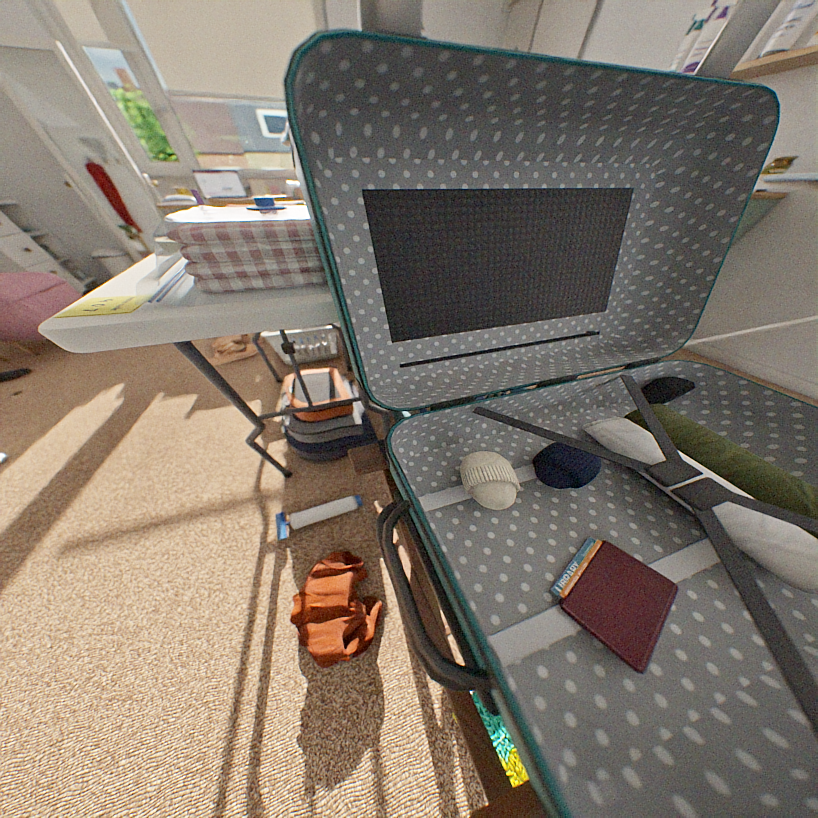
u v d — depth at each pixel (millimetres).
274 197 1894
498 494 263
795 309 1113
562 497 306
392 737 441
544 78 208
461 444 369
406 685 487
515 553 260
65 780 410
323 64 173
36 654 520
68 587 607
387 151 256
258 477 835
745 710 178
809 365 1125
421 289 329
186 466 868
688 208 350
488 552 261
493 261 340
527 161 300
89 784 407
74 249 2120
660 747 170
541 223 336
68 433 985
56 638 539
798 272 1077
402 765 420
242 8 1502
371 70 184
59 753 429
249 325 310
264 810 390
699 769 158
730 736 168
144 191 1818
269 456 695
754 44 955
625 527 279
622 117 267
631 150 318
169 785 406
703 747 166
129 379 1260
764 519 235
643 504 299
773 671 196
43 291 1287
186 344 363
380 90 201
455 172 284
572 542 268
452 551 261
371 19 172
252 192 2078
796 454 332
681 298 386
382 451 376
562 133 279
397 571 194
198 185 1867
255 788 404
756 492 274
